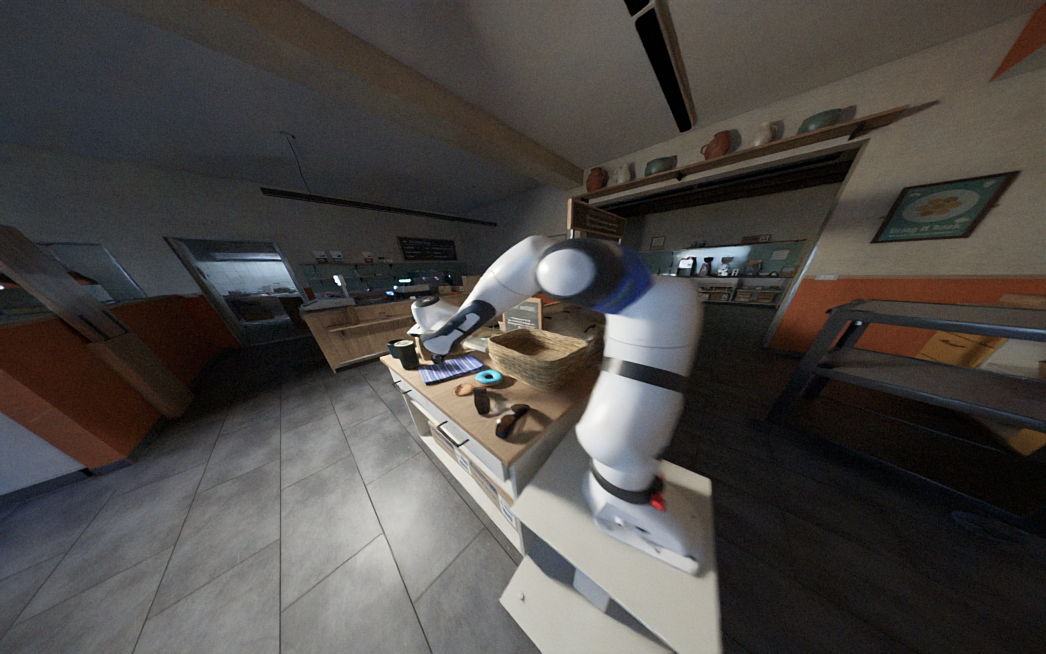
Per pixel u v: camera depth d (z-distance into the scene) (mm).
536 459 598
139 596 734
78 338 1348
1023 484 837
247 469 1206
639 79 1556
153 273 2633
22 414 1020
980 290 1572
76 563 828
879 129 1599
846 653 579
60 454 1116
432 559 800
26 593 752
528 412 604
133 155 2246
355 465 1205
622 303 257
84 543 891
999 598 660
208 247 4539
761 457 1157
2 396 980
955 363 1443
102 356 1409
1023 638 591
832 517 880
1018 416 698
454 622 655
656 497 376
